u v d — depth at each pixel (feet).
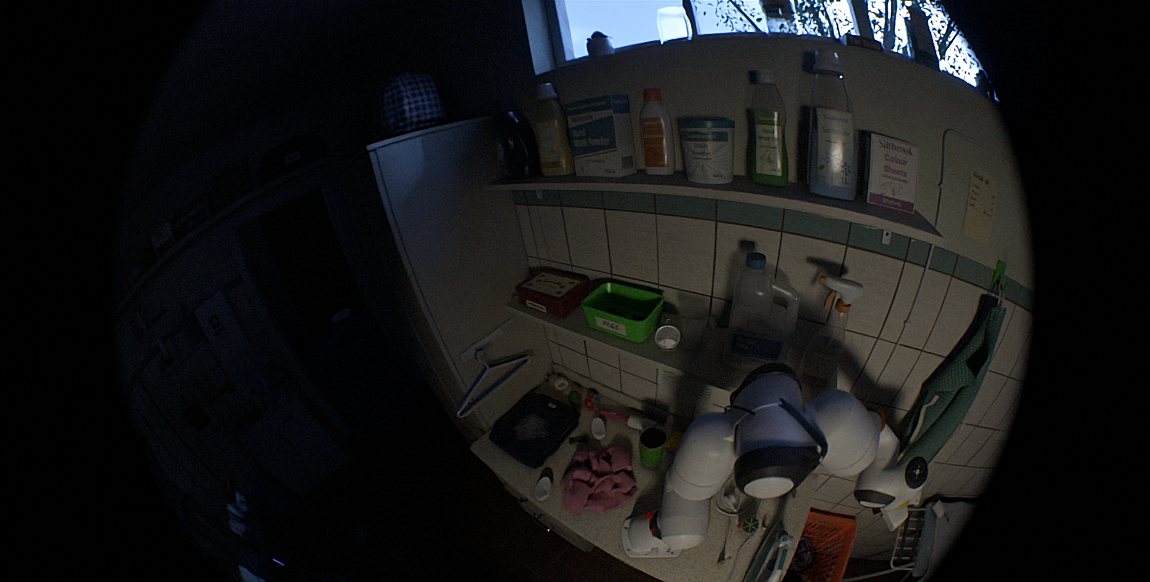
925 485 1.071
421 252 2.711
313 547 3.385
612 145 2.004
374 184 2.279
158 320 1.785
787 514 1.991
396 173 2.325
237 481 3.403
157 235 1.599
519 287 3.238
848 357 1.733
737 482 0.974
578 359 4.194
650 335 2.559
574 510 2.613
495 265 3.454
